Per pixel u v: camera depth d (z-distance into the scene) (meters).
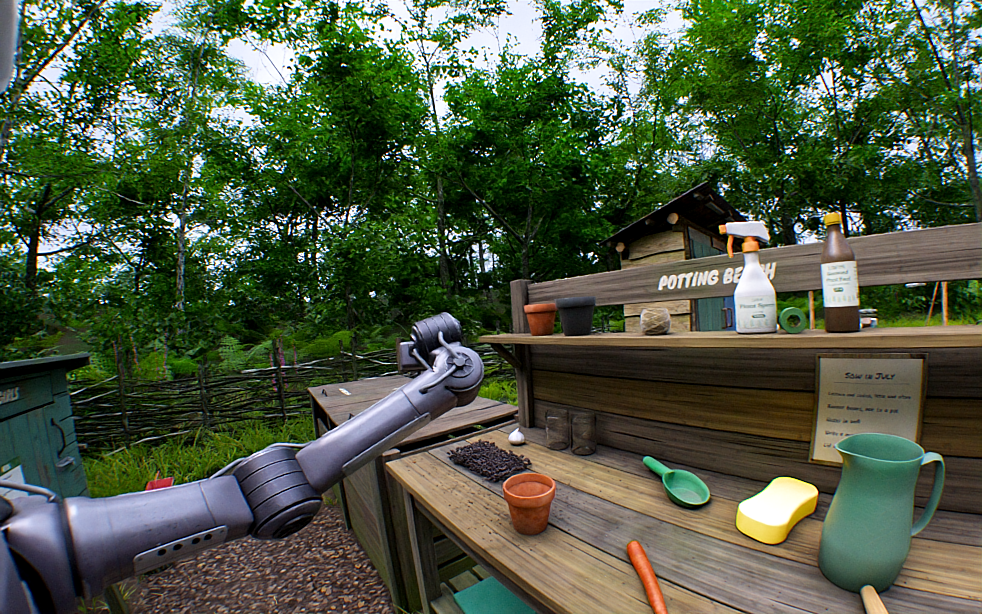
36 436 0.608
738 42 9.347
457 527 0.625
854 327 0.390
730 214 2.807
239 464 0.310
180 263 9.479
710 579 0.380
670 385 0.797
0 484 0.106
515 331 1.248
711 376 0.708
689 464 0.751
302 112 8.805
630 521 0.577
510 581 0.562
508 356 1.184
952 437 0.292
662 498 0.636
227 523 0.249
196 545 0.222
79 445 0.867
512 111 9.360
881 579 0.228
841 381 0.471
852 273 0.389
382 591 1.313
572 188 8.754
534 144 13.121
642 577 0.407
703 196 2.471
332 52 6.228
